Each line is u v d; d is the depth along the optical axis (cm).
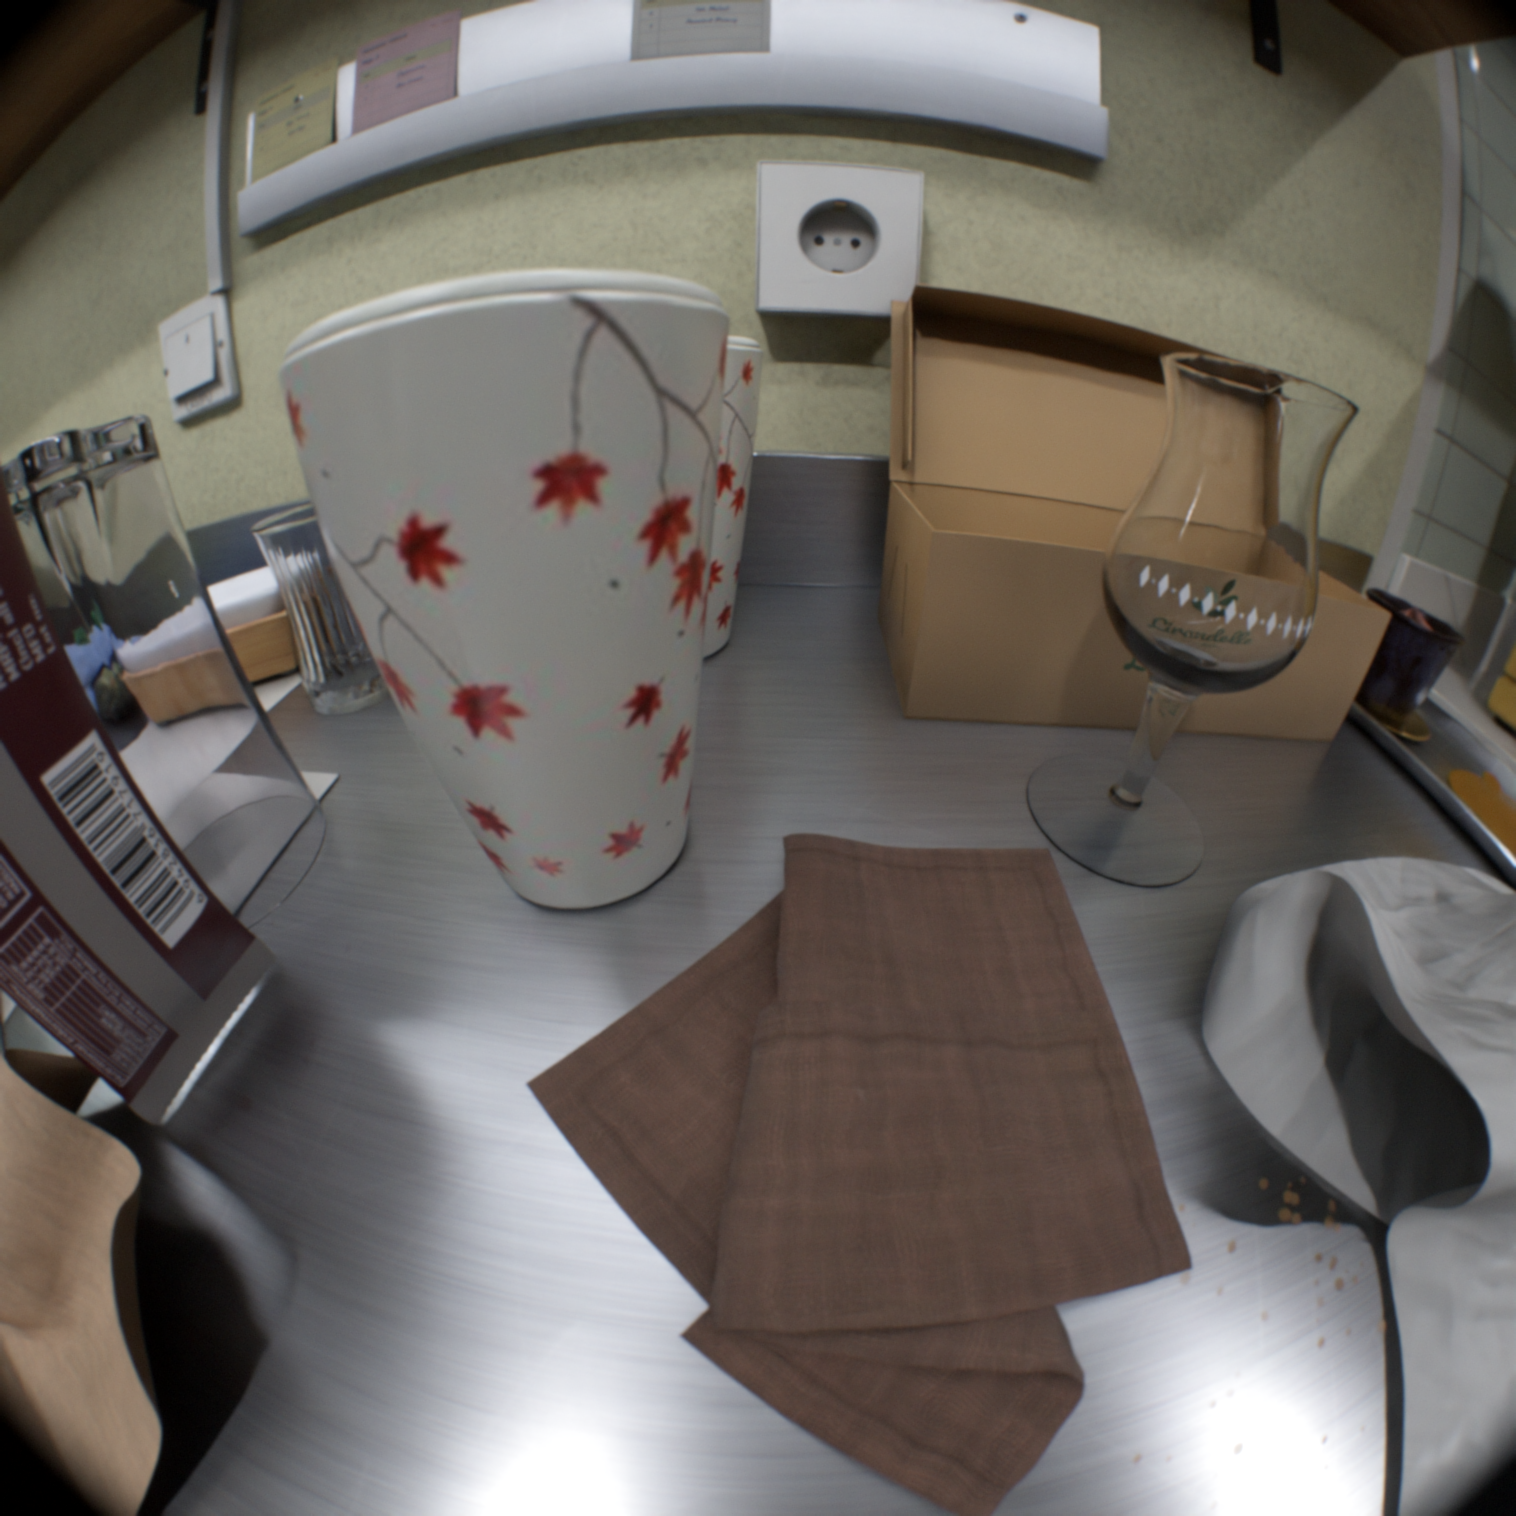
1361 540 30.5
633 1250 7.5
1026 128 17.9
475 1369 5.1
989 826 16.9
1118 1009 11.5
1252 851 15.5
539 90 16.7
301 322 23.5
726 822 17.0
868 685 24.0
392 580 7.6
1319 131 13.5
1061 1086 9.7
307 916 12.7
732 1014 11.7
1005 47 15.3
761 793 18.1
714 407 9.2
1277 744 21.0
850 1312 5.8
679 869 15.4
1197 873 14.9
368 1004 10.9
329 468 6.5
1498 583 29.6
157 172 13.0
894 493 24.8
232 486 29.2
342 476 6.5
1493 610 30.3
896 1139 8.4
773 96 17.8
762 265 22.8
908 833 16.7
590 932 13.5
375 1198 7.3
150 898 7.4
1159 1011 11.3
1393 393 23.2
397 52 13.6
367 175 18.0
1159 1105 9.3
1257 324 23.2
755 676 24.4
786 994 11.2
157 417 24.7
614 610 9.2
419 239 21.9
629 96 17.5
